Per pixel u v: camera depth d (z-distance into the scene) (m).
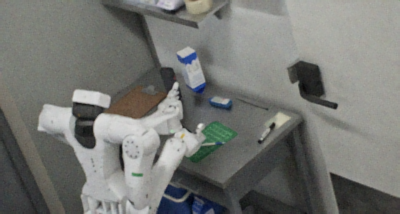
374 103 3.222
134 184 3.077
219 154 3.649
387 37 2.979
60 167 4.200
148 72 4.385
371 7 2.954
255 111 3.840
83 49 4.125
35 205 4.378
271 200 4.241
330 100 3.402
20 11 3.843
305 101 3.681
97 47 4.178
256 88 3.894
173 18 3.675
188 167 3.633
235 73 3.949
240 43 3.788
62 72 4.074
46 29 3.957
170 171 3.301
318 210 4.009
